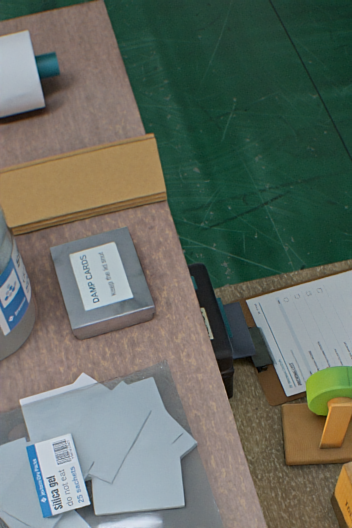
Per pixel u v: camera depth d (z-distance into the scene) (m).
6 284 0.599
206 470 0.629
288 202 2.679
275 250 2.601
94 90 0.796
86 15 0.848
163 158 2.769
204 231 2.636
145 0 3.141
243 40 3.020
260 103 2.872
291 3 3.117
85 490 0.588
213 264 2.583
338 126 2.820
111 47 0.823
